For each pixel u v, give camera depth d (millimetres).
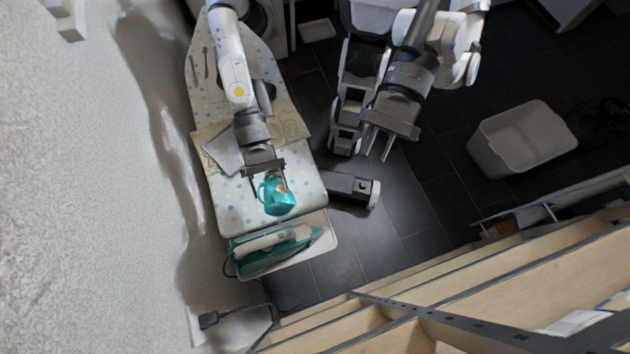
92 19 578
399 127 493
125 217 470
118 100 577
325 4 2527
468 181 1893
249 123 640
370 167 1724
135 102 658
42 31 412
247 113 644
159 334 459
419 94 484
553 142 1868
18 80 340
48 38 421
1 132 296
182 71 1275
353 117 1256
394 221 1770
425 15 436
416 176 1895
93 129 460
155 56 934
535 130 1950
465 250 1624
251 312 1113
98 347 331
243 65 618
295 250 815
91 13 582
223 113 1008
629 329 223
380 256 1684
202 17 1192
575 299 520
